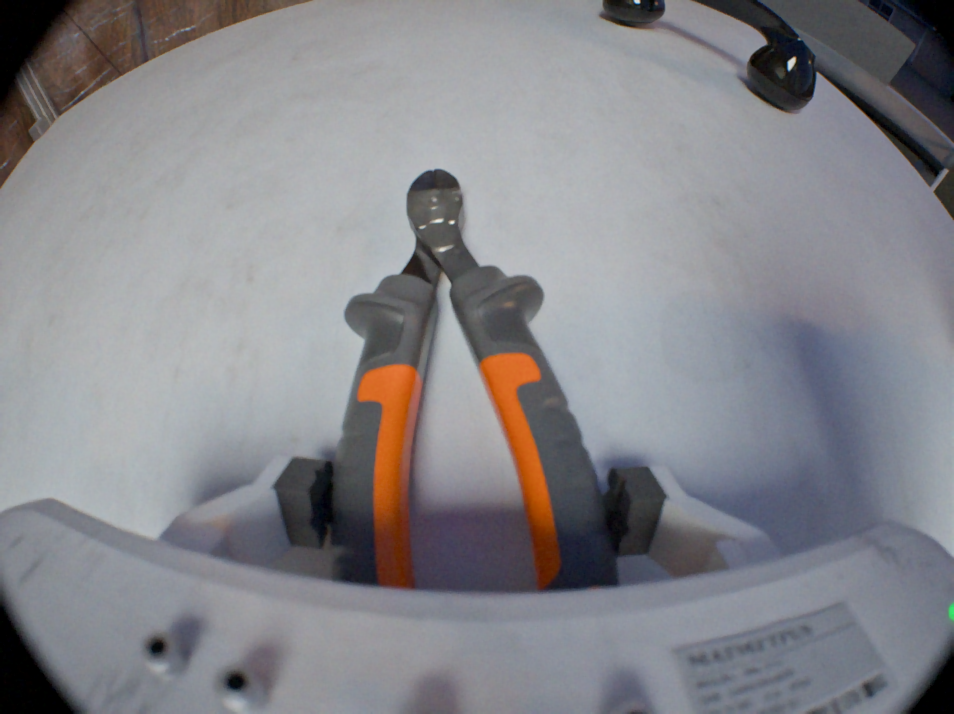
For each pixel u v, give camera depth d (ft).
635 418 0.412
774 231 0.559
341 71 0.783
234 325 0.455
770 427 0.406
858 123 0.899
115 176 0.648
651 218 0.550
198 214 0.555
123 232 0.549
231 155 0.632
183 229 0.540
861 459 0.381
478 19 0.959
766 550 0.206
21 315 0.465
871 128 0.910
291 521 0.274
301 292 0.478
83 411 0.388
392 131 0.641
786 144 0.712
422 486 0.377
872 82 2.268
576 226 0.535
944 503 0.335
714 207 0.573
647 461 0.390
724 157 0.648
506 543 0.354
